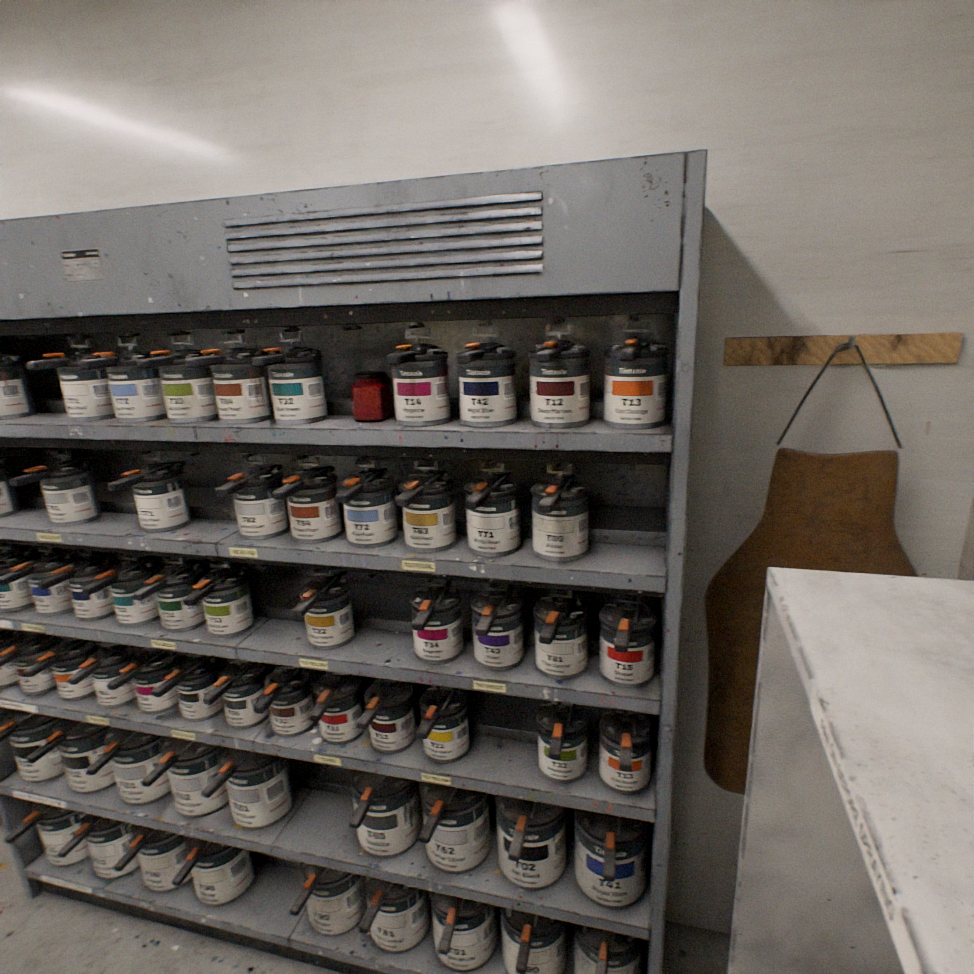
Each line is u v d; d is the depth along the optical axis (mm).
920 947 264
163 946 1829
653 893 1325
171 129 1527
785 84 1177
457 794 1490
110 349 1755
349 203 1062
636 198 944
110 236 1205
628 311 1040
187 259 1175
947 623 515
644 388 1054
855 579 599
